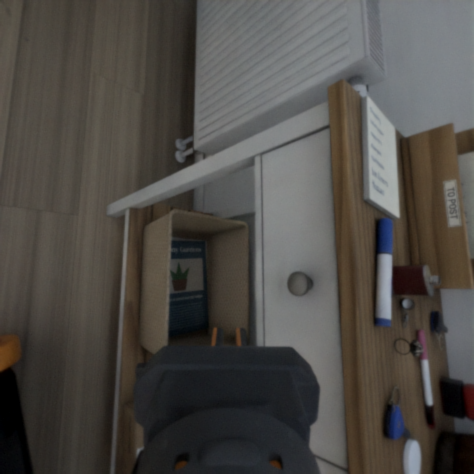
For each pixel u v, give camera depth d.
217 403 0.158
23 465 0.602
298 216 0.423
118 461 0.745
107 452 0.885
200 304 0.949
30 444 0.763
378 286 0.363
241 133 0.916
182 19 1.278
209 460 0.105
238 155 0.524
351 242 0.345
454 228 0.438
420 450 0.411
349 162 0.360
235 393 0.167
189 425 0.125
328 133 0.401
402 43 0.684
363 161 0.385
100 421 0.881
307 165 0.421
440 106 0.614
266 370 0.189
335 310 0.368
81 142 0.934
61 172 0.885
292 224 0.429
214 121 0.960
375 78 0.668
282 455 0.114
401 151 0.503
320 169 0.405
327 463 0.355
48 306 0.824
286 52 0.762
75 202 0.902
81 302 0.882
